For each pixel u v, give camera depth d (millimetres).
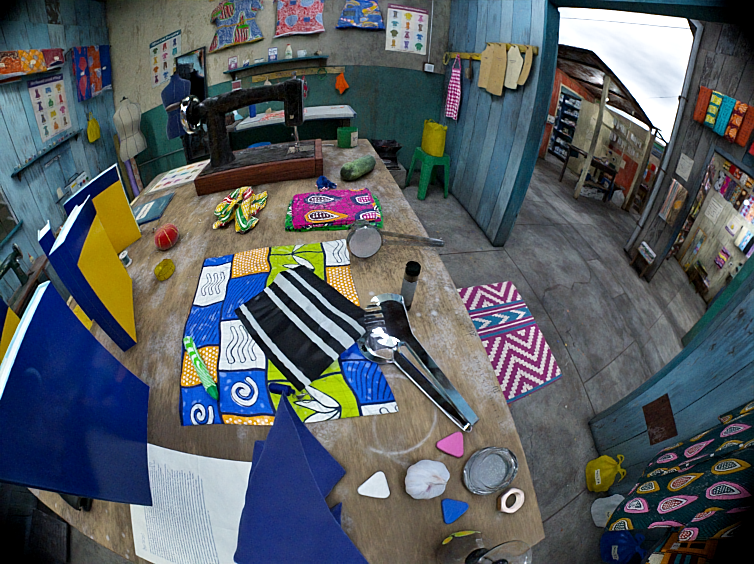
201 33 1170
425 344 365
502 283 1660
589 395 1011
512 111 1344
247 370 317
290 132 2304
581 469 687
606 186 3179
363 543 163
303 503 189
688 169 778
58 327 101
